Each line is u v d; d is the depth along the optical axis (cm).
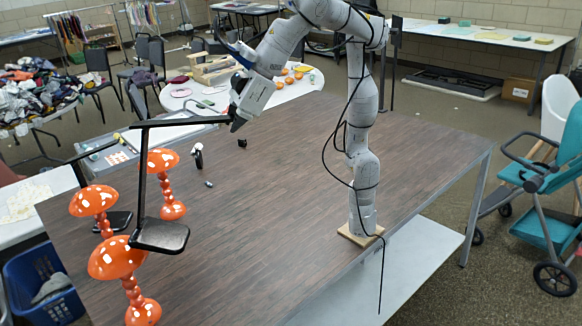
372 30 93.0
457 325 201.4
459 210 283.8
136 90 337.1
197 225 152.3
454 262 240.1
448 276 230.8
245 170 186.4
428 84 504.8
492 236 257.1
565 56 422.6
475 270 232.9
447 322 203.6
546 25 425.6
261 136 217.6
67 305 214.3
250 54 77.1
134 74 493.2
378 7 592.9
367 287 200.7
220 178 181.8
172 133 235.3
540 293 213.7
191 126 242.2
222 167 190.7
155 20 734.3
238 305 116.7
